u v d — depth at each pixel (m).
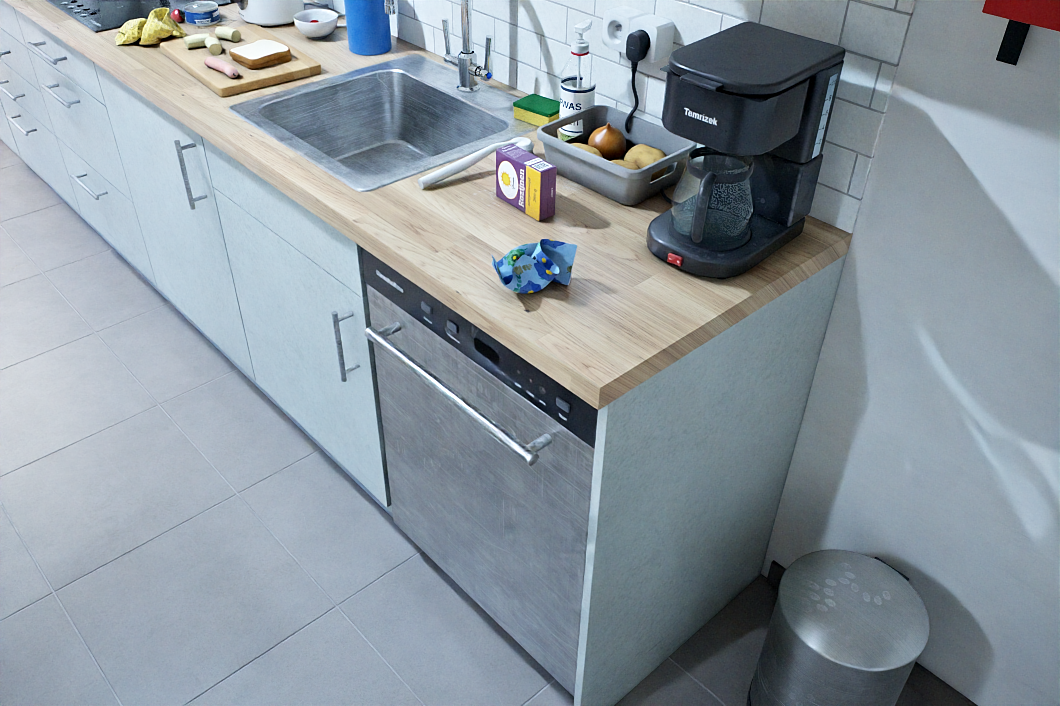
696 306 1.352
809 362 1.673
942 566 1.682
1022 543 1.533
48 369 2.656
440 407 1.641
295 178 1.668
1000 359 1.426
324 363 1.964
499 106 1.938
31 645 1.920
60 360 2.691
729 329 1.381
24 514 2.210
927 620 1.561
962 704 1.772
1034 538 1.512
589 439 1.313
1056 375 1.368
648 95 1.739
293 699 1.827
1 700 1.819
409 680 1.863
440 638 1.944
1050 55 1.196
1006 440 1.476
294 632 1.952
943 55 1.300
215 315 2.412
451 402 1.467
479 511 1.697
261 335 2.199
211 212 2.109
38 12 2.417
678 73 1.273
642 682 1.865
